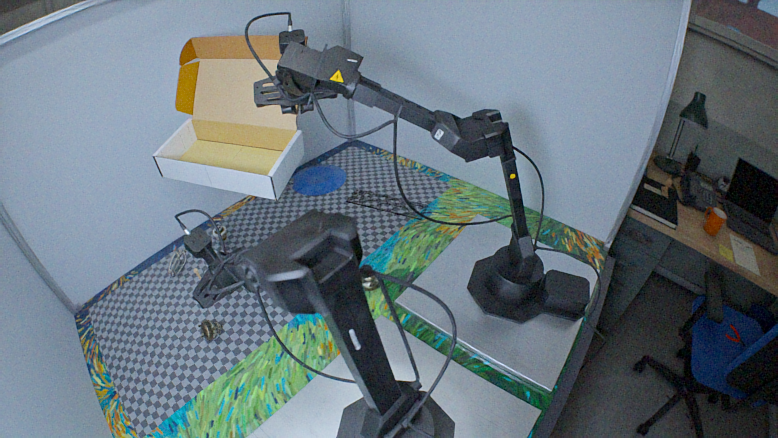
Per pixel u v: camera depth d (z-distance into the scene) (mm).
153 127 737
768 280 691
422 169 1219
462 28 869
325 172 1172
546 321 685
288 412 531
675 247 1557
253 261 272
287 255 263
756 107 904
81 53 488
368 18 1050
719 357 749
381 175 1185
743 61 865
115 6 505
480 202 1062
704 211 1013
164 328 666
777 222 945
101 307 684
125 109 649
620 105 692
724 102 1034
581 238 919
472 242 895
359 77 462
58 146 522
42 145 483
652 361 1156
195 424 495
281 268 249
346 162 1261
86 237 657
